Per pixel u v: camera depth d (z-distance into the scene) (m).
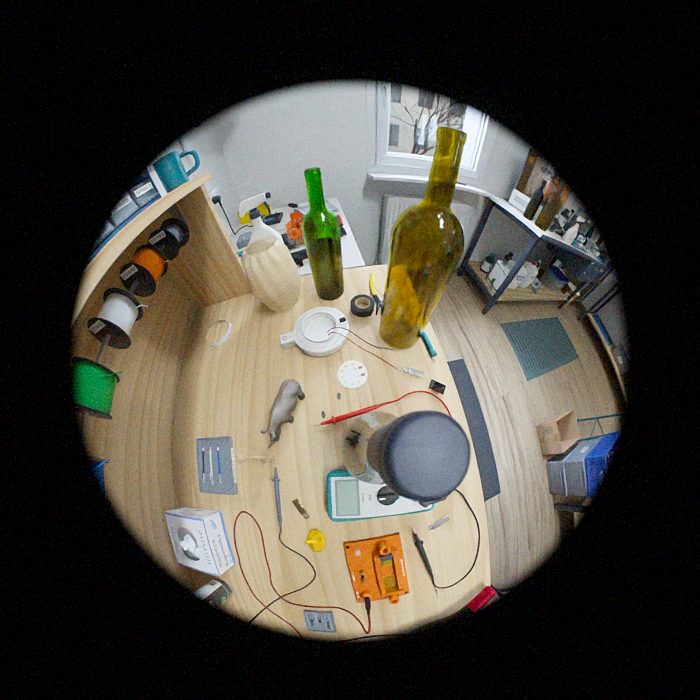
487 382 1.135
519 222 0.726
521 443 0.921
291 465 0.300
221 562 0.171
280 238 0.468
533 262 1.089
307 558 0.219
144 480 0.193
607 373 1.028
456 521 0.237
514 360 1.195
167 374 0.342
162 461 0.260
